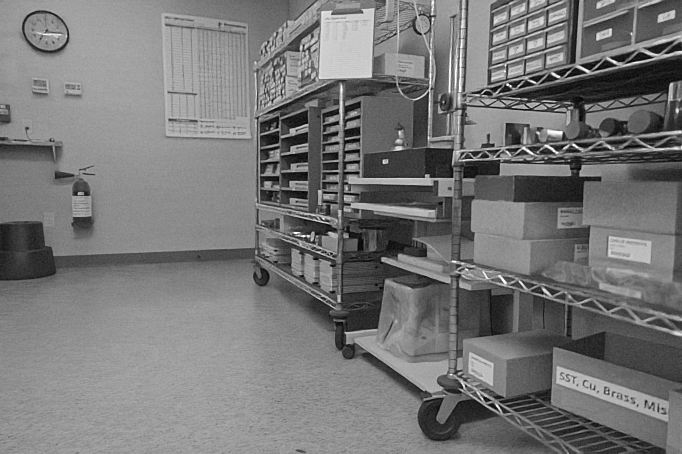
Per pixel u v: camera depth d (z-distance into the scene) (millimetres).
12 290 3419
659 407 1092
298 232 2928
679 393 994
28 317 2768
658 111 1554
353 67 2083
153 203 4498
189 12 4488
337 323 2265
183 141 4552
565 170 1873
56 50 4097
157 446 1449
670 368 1297
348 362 2119
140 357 2160
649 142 1040
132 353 2208
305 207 2775
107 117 4306
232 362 2106
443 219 1597
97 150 4297
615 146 1110
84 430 1541
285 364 2088
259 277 3604
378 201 2140
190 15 4493
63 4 4125
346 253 2256
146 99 4410
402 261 2078
